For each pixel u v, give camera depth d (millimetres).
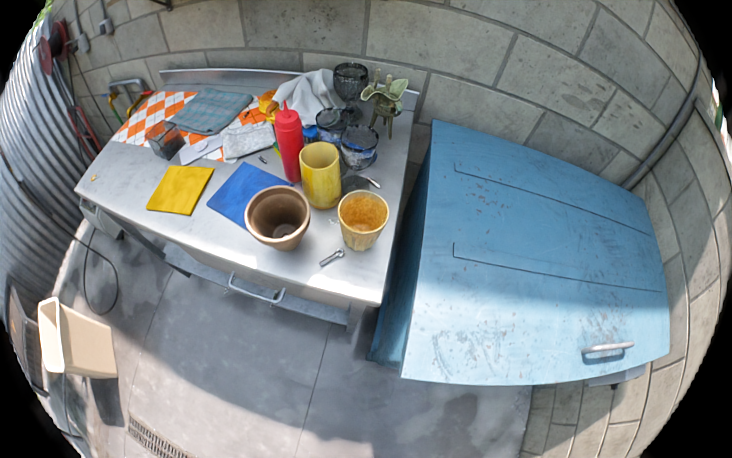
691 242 337
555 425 691
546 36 472
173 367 965
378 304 447
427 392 1037
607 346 307
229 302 1214
